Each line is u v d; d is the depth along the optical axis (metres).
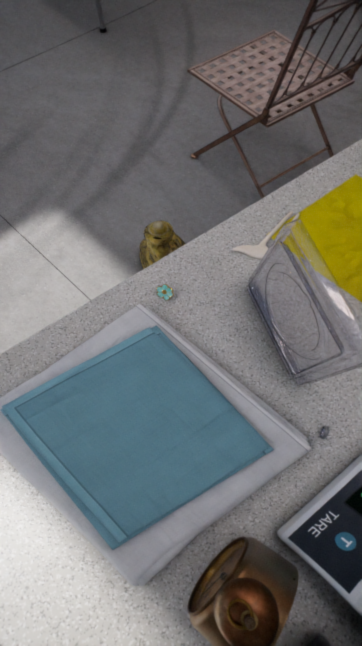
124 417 0.604
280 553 0.571
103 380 0.623
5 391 0.649
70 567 0.565
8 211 1.798
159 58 2.121
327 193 0.778
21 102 2.016
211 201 1.817
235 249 0.730
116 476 0.574
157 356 0.635
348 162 0.803
